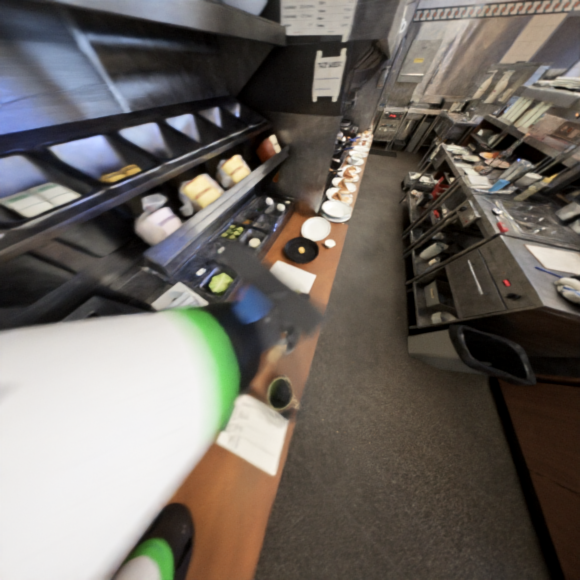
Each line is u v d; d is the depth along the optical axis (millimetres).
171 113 452
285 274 758
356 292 1665
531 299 707
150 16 217
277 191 996
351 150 1876
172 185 440
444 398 1134
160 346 63
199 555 323
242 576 309
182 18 249
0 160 248
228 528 342
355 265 1891
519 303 743
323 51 489
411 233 1962
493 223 1003
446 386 1176
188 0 248
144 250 553
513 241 900
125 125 367
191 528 335
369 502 863
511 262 831
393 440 1006
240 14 331
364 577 737
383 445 993
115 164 377
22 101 275
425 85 3712
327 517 835
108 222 325
